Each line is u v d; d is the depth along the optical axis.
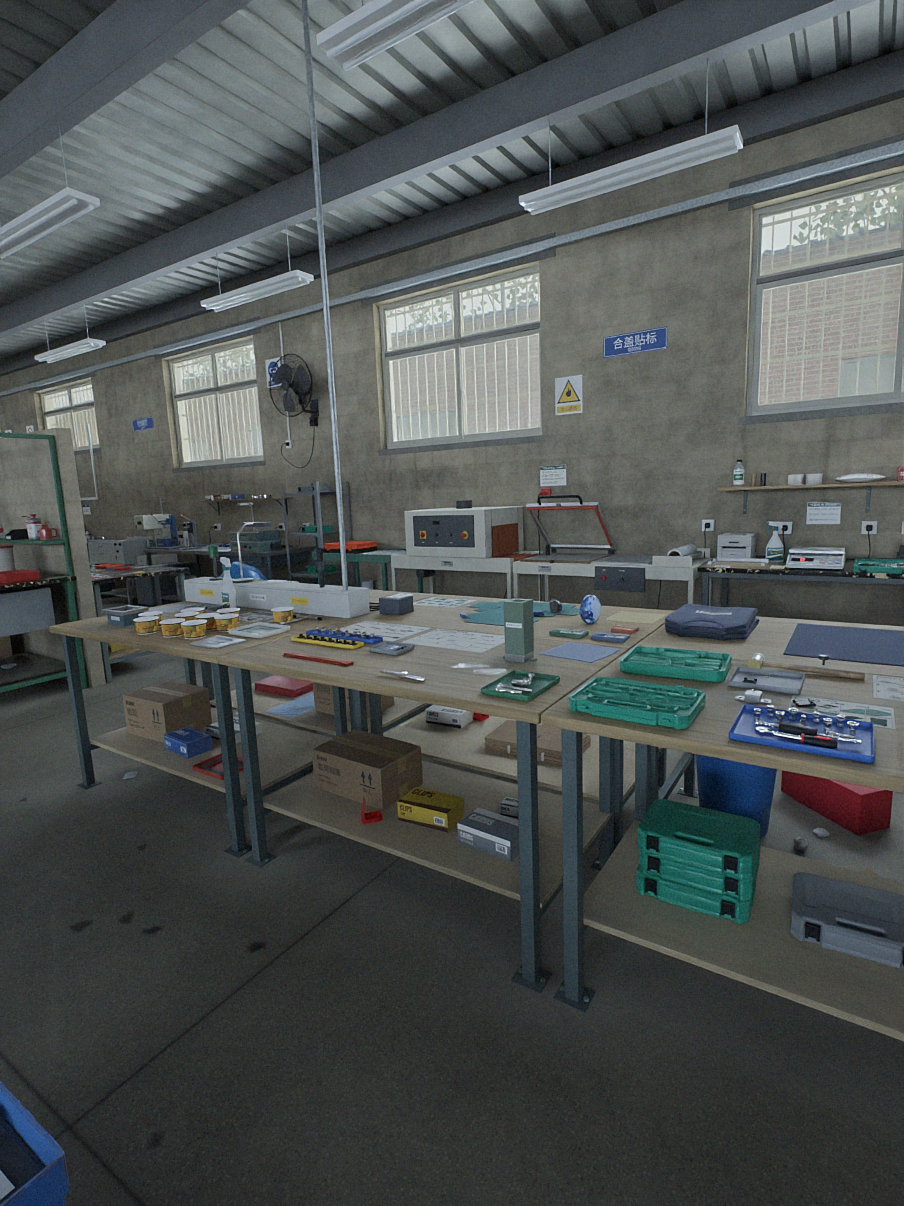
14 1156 0.497
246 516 7.638
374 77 3.710
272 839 2.483
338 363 6.454
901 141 3.723
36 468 4.585
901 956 1.429
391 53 3.514
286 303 6.718
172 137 4.221
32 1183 0.453
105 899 2.148
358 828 2.129
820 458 4.257
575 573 4.554
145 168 4.597
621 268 4.771
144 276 6.003
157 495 8.596
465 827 1.988
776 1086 1.392
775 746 1.276
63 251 6.029
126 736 3.059
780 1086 1.392
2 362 10.224
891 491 4.070
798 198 4.169
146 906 2.102
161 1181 1.247
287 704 3.436
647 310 4.717
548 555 5.075
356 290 6.179
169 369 8.158
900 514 4.063
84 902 2.136
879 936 1.448
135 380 8.450
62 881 2.261
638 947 1.827
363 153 4.404
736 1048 1.489
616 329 4.864
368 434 6.386
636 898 1.712
